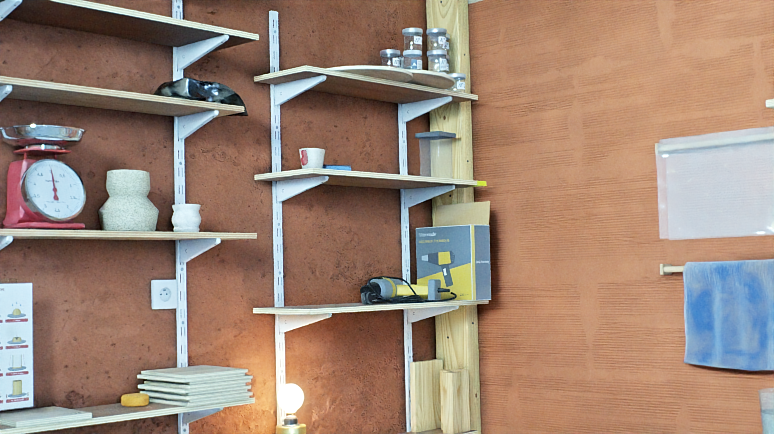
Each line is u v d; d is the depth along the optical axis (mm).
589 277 3368
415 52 3549
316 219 3342
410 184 3431
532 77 3542
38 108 2660
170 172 2944
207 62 3062
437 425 3634
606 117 3340
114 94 2594
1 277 2563
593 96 3375
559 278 3448
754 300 2915
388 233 3589
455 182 3431
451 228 3508
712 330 3008
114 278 2799
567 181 3436
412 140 3708
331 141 3415
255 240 3156
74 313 2702
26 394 2499
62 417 2419
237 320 3094
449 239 3514
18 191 2476
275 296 3192
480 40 3701
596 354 3343
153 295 2866
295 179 3151
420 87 3369
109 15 2587
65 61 2725
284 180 3186
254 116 3183
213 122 3064
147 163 2891
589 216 3375
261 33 3223
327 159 3393
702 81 3115
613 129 3321
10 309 2482
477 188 3694
